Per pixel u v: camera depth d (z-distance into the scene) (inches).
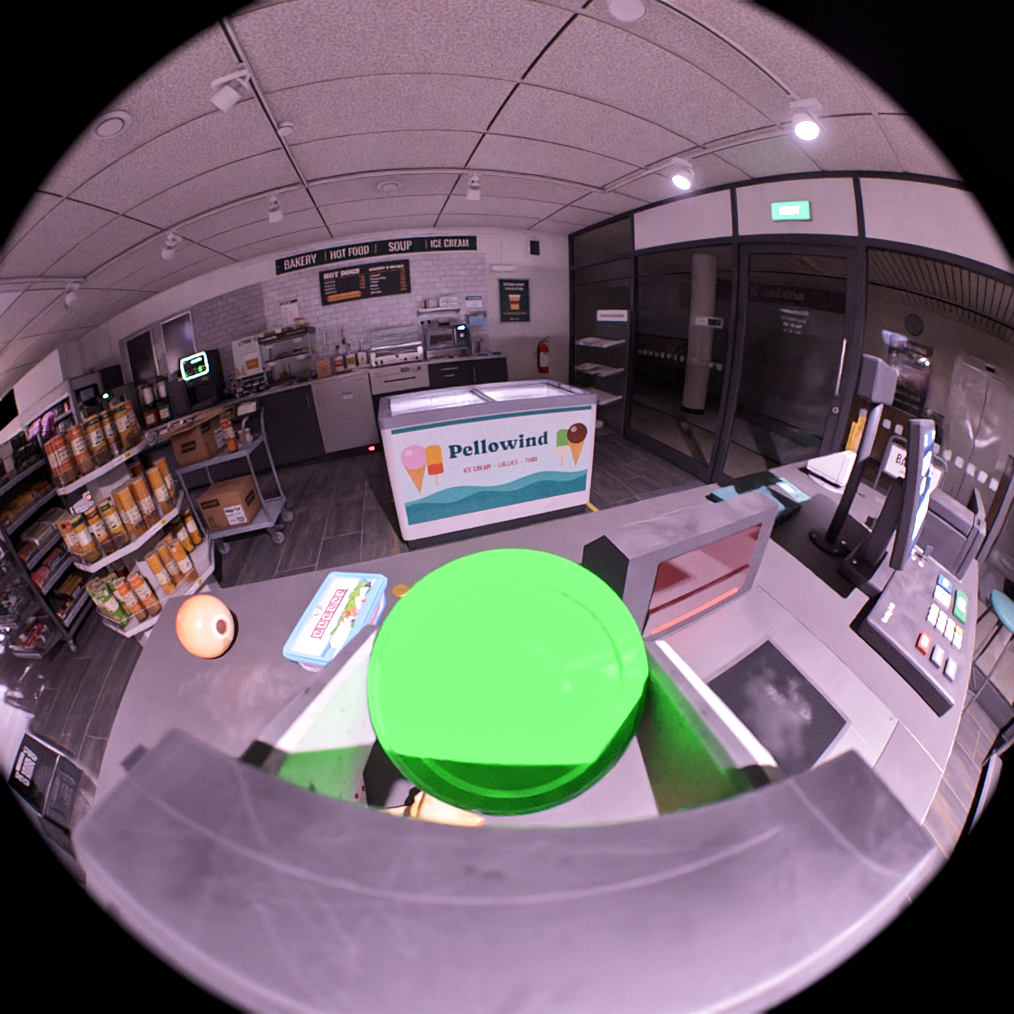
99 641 43.45
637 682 2.75
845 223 32.86
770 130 25.06
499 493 81.15
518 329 163.70
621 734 2.59
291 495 112.20
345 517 96.70
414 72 24.28
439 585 2.84
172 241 47.59
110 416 32.85
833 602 14.23
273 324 122.04
